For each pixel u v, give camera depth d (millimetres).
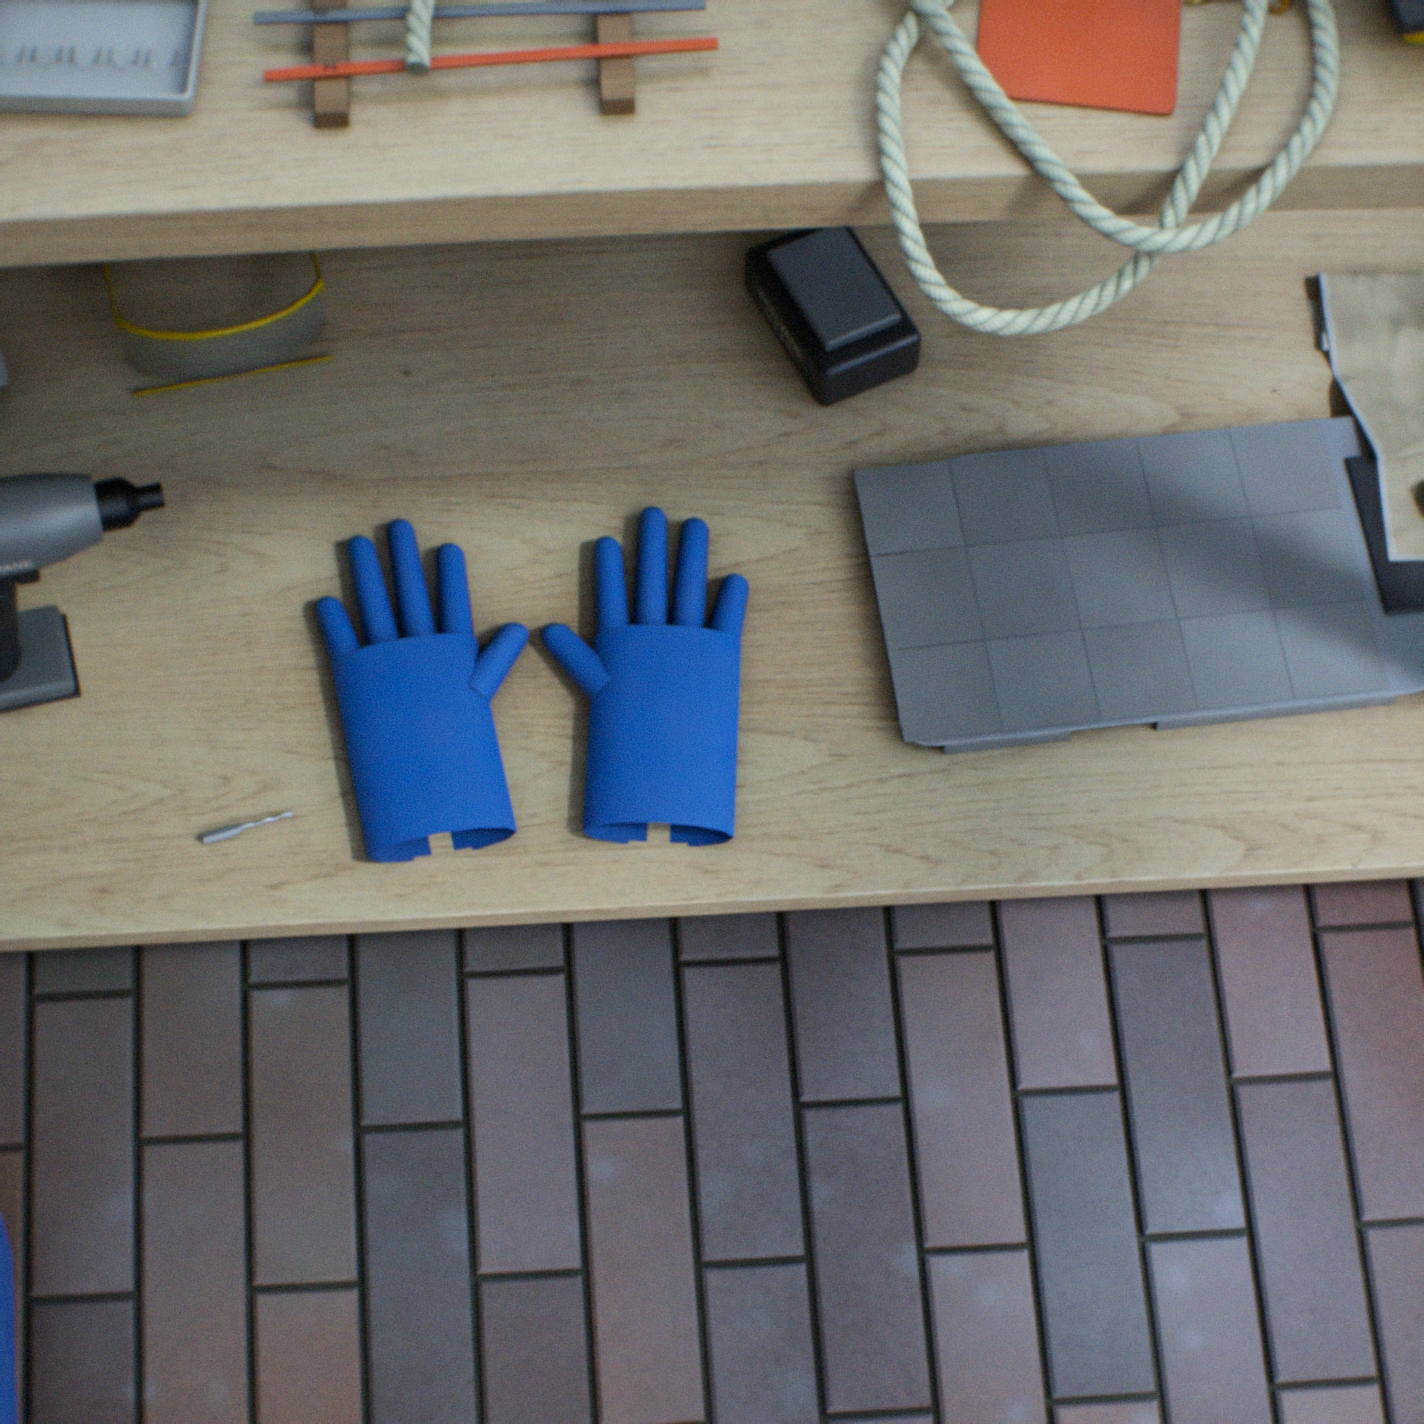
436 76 1658
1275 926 2490
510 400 2470
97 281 2506
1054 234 2545
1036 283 2526
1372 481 2439
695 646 2355
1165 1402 2338
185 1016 2438
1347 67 1675
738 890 2310
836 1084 2429
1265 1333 2365
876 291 2455
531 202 1636
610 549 2397
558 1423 2319
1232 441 2453
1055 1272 2374
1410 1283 2377
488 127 1645
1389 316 2505
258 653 2377
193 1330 2339
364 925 2300
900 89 1661
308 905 2297
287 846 2315
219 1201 2380
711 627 2375
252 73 1656
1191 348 2505
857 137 1648
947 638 2378
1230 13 1688
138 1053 2431
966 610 2388
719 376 2483
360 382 2474
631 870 2314
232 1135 2407
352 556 2392
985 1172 2404
